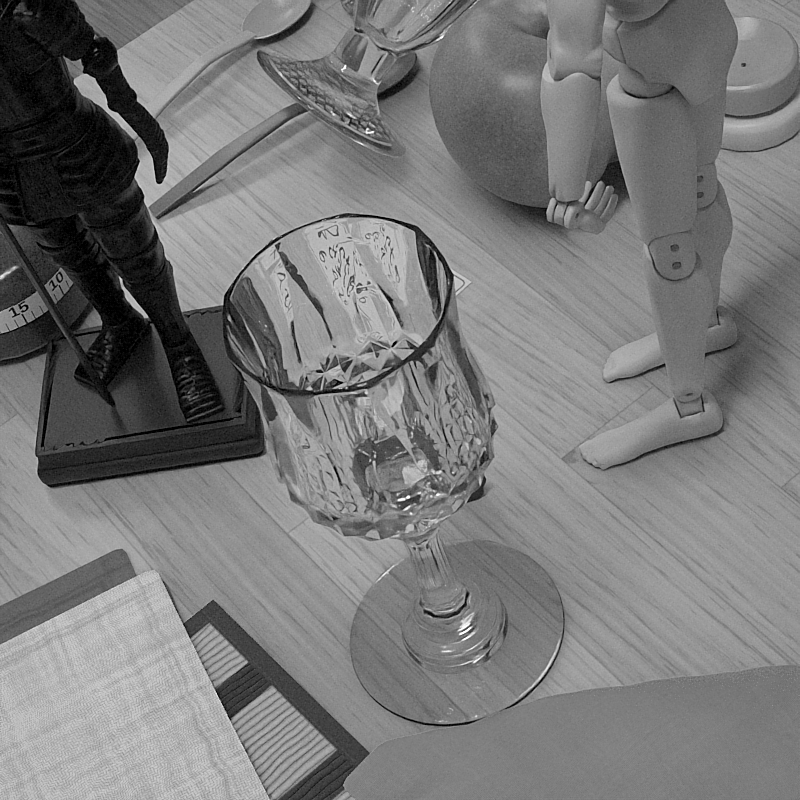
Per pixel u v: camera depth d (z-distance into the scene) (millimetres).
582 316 676
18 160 593
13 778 599
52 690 619
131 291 649
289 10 815
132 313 684
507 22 670
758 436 628
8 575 661
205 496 664
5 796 595
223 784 582
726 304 666
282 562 639
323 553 638
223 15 827
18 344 713
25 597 652
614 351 657
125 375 683
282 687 605
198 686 607
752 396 639
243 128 777
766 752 539
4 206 607
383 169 744
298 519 649
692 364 602
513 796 548
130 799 586
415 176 738
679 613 593
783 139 705
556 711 566
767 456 622
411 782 570
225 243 738
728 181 701
